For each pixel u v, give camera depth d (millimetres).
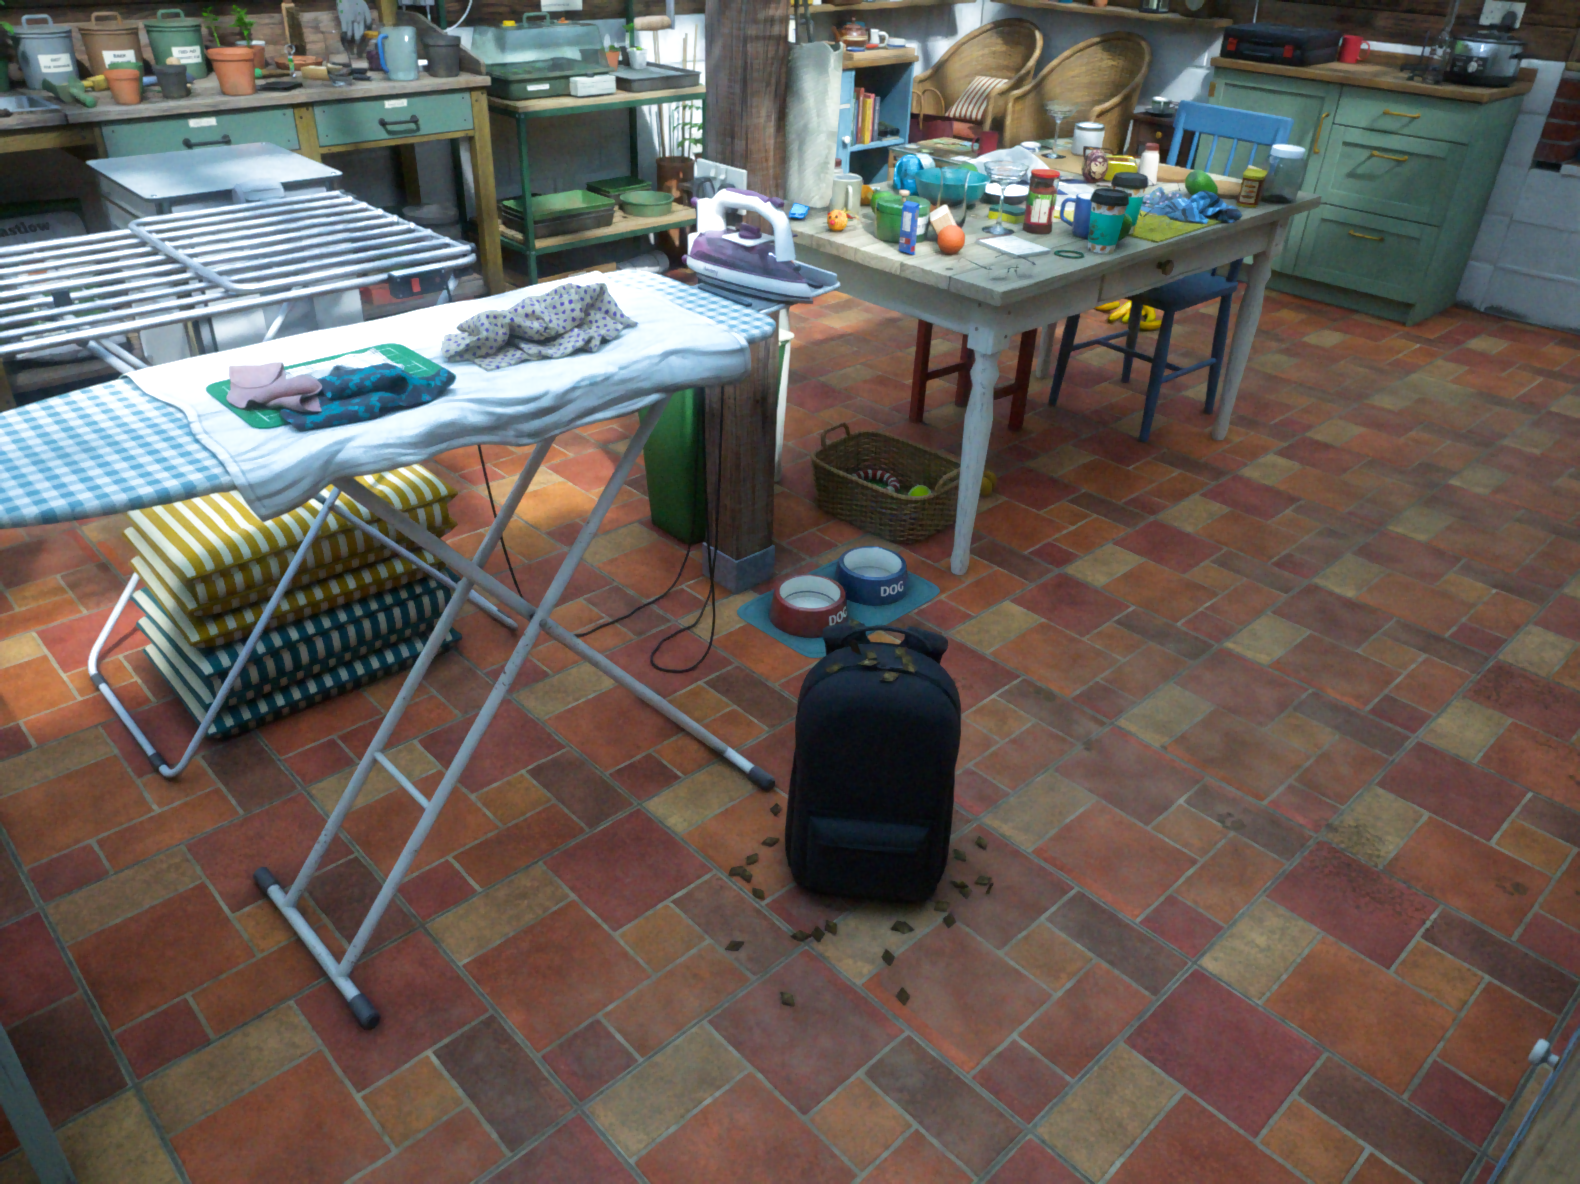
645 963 1875
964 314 2653
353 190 4329
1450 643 2753
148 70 3696
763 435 2685
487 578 1717
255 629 2174
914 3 5668
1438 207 4534
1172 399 4018
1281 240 3402
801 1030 1774
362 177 4332
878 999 1828
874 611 2791
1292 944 1949
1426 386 4201
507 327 1588
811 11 5256
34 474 1266
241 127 3413
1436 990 1876
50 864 2017
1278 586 2955
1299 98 4777
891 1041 1763
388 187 4415
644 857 2075
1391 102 4529
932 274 2586
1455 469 3596
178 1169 1558
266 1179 1548
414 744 2321
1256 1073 1734
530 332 1603
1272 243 3375
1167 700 2525
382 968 1849
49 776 2208
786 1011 1803
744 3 2173
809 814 1920
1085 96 5838
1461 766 2363
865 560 2933
